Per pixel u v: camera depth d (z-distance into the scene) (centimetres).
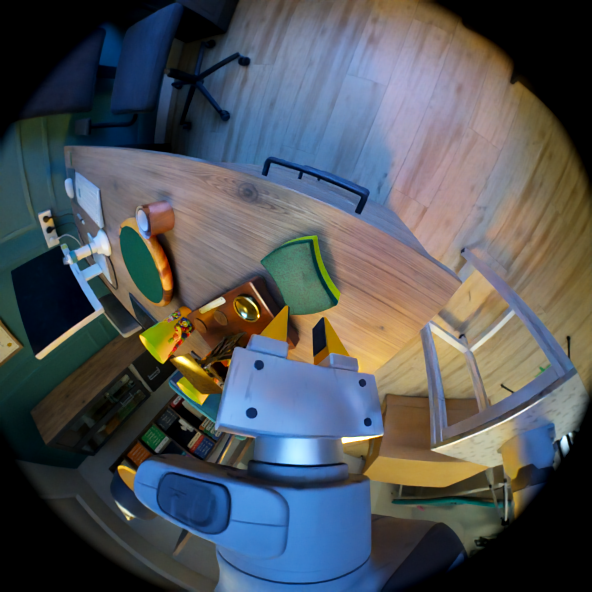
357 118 59.5
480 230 57.8
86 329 107.1
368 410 10.8
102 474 110.7
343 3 25.1
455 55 23.6
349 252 20.0
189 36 46.7
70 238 73.6
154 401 222.7
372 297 21.4
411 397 121.7
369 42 36.0
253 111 73.2
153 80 35.1
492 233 55.1
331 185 54.7
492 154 39.9
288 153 79.8
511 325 64.4
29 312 32.7
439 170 56.0
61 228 65.0
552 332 47.9
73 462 91.3
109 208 39.2
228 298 28.1
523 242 47.1
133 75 33.0
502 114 27.9
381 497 182.4
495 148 37.8
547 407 12.5
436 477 88.1
